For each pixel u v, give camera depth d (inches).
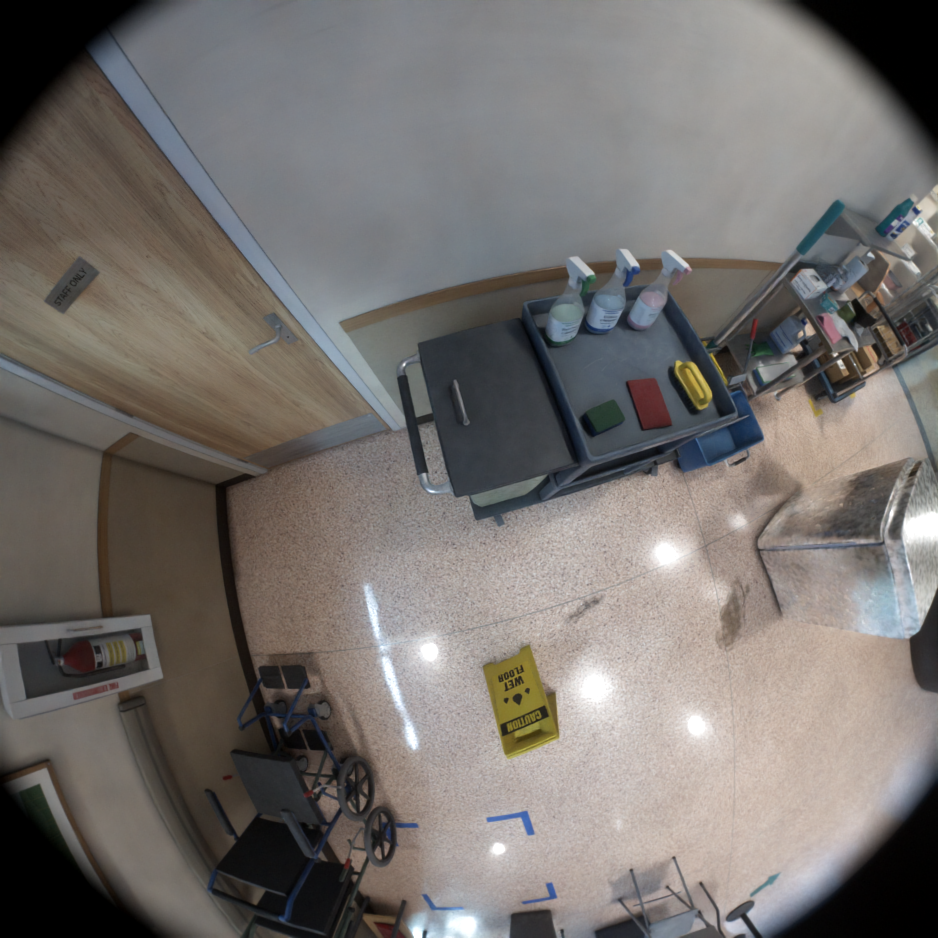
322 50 7.52
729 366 67.80
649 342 31.52
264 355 34.94
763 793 34.07
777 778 34.67
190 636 43.90
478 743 50.78
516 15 7.13
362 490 67.08
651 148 17.59
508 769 48.32
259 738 47.14
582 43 8.85
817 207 19.60
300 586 62.49
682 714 47.46
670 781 42.12
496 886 35.90
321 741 47.79
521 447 29.00
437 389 31.25
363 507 66.08
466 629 57.96
